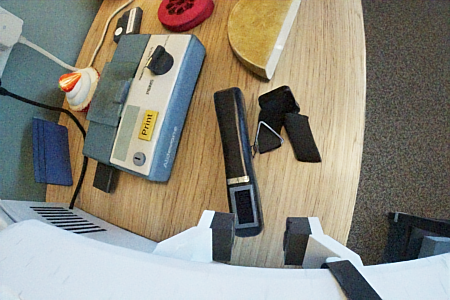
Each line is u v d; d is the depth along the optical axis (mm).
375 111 916
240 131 252
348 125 250
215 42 310
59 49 365
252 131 278
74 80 289
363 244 846
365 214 866
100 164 304
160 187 298
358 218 872
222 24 313
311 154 244
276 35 256
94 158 282
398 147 866
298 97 270
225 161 253
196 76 296
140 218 299
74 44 396
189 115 302
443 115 814
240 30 270
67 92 298
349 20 266
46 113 368
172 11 314
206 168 285
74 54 403
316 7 281
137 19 344
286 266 243
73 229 226
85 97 305
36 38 308
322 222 242
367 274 60
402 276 56
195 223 278
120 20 350
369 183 882
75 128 359
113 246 73
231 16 279
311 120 262
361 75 253
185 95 283
